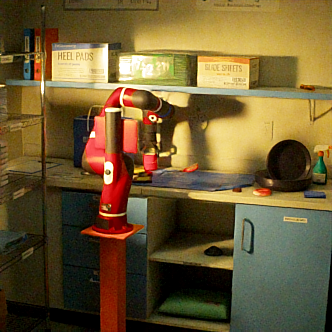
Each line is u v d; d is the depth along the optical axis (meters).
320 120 4.073
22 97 4.616
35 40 4.214
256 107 4.173
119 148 3.478
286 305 3.672
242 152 4.240
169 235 4.284
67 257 4.010
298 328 3.672
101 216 3.515
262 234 3.651
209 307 3.929
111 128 3.444
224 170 4.270
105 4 4.345
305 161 3.775
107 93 4.435
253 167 4.214
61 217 4.002
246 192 3.737
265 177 3.963
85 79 4.175
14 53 3.537
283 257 3.637
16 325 4.100
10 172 4.119
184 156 4.330
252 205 3.643
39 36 4.202
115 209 3.485
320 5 3.969
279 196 3.658
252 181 3.981
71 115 4.532
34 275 4.118
